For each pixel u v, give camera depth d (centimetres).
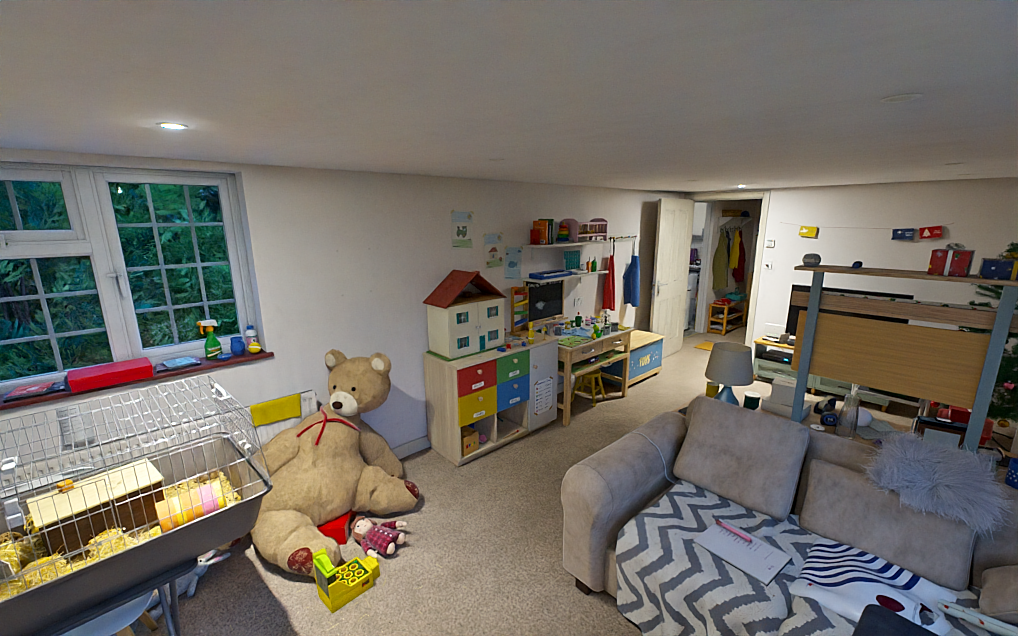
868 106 118.7
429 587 216.5
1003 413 320.8
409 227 307.0
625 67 86.2
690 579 167.4
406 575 223.8
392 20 64.9
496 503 279.5
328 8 61.0
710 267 659.0
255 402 257.5
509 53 78.4
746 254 750.0
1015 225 356.8
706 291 664.3
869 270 191.5
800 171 297.5
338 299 281.0
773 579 162.2
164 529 138.3
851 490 181.1
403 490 266.4
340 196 271.3
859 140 173.5
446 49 76.3
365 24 66.2
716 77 92.8
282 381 265.9
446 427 321.4
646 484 215.0
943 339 176.7
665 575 173.6
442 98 107.9
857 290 422.5
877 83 97.8
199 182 235.5
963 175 331.7
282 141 167.3
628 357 432.8
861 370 198.3
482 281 324.6
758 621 150.9
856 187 427.4
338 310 282.2
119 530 144.1
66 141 164.2
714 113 125.7
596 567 200.3
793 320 466.8
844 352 201.9
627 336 425.0
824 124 142.2
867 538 174.3
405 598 210.3
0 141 163.3
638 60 82.3
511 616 200.5
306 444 248.4
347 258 280.6
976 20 66.2
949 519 155.5
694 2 60.0
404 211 302.3
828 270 198.9
